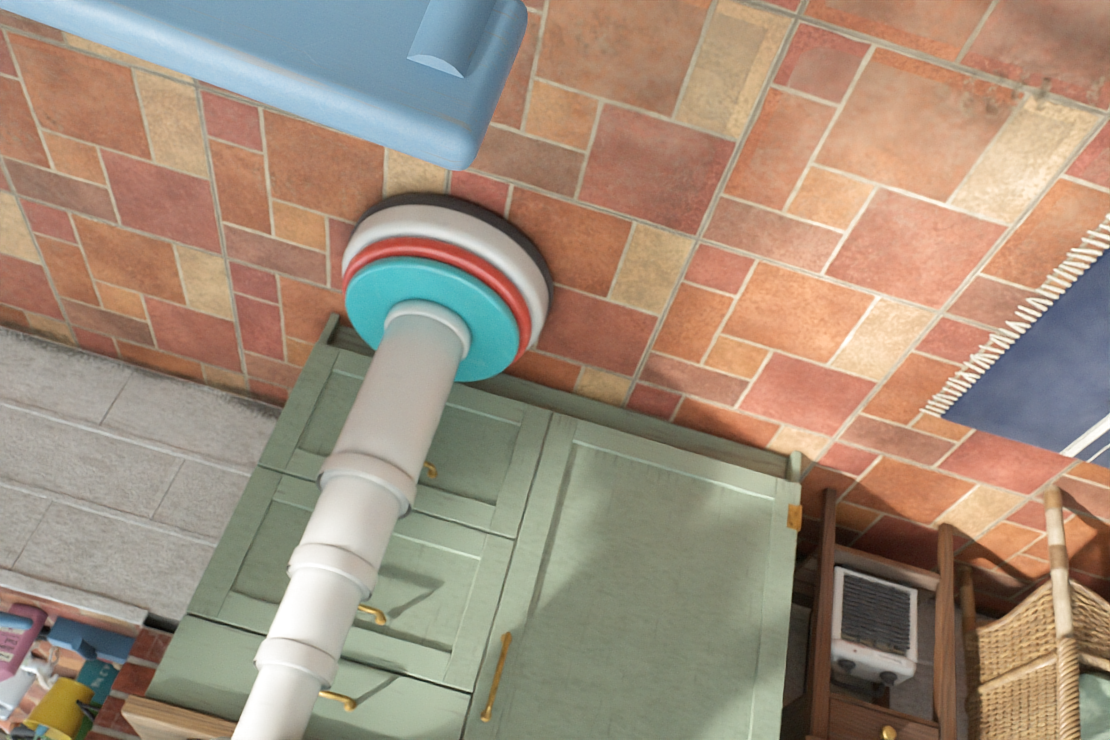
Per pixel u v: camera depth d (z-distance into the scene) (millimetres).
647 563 1854
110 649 2146
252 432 2386
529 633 1730
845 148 1425
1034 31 1219
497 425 1959
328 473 1510
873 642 2123
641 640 1765
